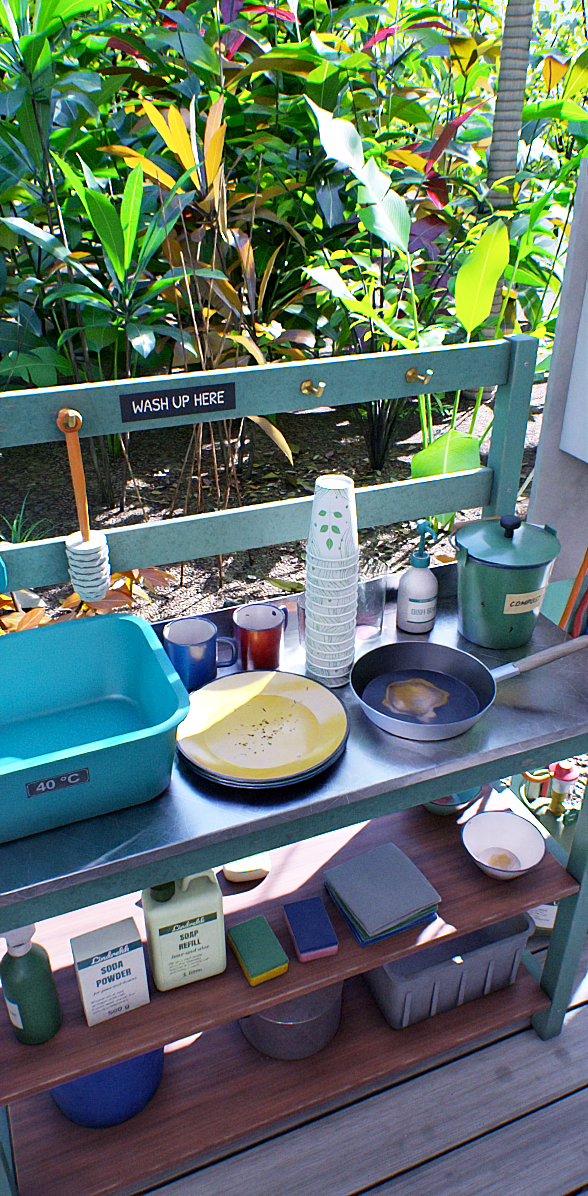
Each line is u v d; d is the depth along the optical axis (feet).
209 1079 5.071
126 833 3.550
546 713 4.254
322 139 11.450
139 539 4.315
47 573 4.210
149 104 13.159
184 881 4.149
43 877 3.347
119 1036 4.161
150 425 4.039
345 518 4.002
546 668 4.596
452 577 5.219
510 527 4.545
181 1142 4.762
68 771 3.399
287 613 4.727
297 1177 4.998
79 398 3.853
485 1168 5.039
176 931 4.159
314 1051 5.181
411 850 5.204
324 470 16.143
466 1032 5.328
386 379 4.409
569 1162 5.068
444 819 5.431
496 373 4.653
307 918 4.642
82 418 3.900
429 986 5.190
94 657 4.239
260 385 4.158
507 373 4.680
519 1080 5.497
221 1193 4.924
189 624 4.542
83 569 4.068
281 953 4.450
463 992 5.363
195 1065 5.145
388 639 4.846
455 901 4.870
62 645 4.151
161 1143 4.757
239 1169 5.035
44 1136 4.790
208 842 3.573
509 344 4.598
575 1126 5.247
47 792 3.419
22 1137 4.785
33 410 3.800
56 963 4.517
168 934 4.149
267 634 4.439
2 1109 4.979
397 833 5.326
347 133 11.774
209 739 4.018
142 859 3.474
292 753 3.926
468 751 4.003
